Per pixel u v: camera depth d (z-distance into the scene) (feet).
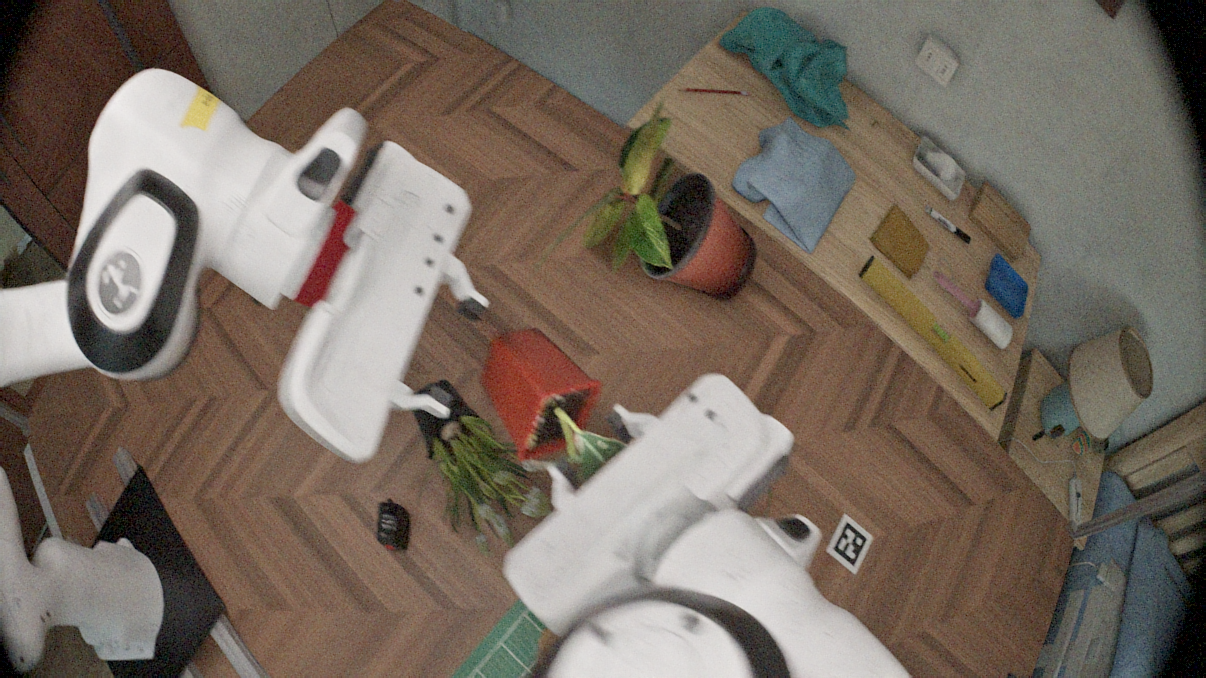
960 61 3.300
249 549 2.489
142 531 2.338
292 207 1.028
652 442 1.312
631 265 3.124
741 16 4.387
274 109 3.488
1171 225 2.454
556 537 1.251
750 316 3.052
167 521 2.376
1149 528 3.507
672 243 2.823
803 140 3.740
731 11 4.547
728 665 0.536
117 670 2.040
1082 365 3.349
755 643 0.576
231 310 2.938
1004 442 4.129
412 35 3.746
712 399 1.317
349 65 3.635
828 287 3.142
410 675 2.353
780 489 2.733
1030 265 3.690
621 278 3.094
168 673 2.095
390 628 2.423
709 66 4.115
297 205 1.031
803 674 0.761
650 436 1.325
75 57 2.897
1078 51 2.441
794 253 3.569
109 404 2.681
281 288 1.079
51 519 2.381
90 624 1.707
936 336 3.289
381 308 1.250
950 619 2.493
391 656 2.377
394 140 3.381
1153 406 3.365
